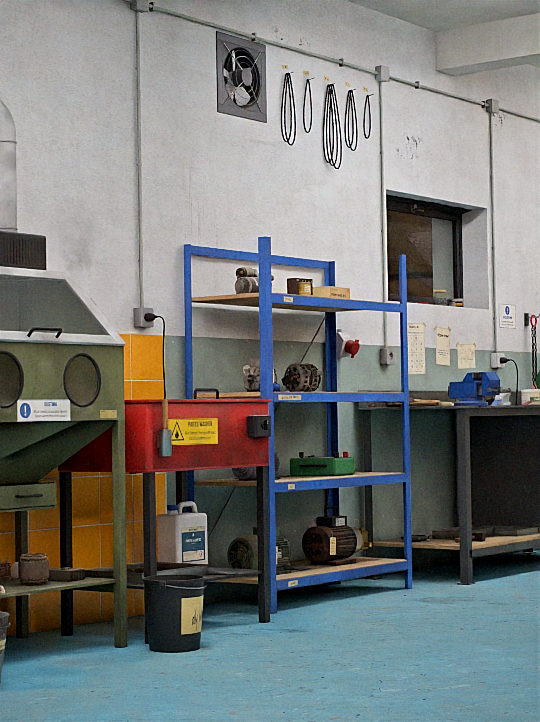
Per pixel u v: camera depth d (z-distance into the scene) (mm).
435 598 7334
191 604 5790
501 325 9568
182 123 7254
